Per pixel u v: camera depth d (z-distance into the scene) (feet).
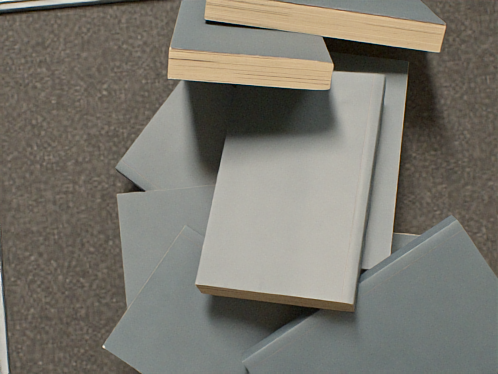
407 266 1.965
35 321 2.393
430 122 2.449
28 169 2.433
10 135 2.442
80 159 2.437
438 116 2.450
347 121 2.084
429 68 2.464
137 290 2.205
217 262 2.014
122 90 2.455
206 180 2.291
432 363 2.004
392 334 1.995
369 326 1.995
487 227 2.421
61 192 2.428
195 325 2.133
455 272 1.960
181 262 2.133
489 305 1.970
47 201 2.425
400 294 1.977
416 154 2.439
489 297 1.967
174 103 2.308
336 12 2.119
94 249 2.413
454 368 2.002
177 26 2.101
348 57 2.270
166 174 2.293
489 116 2.451
